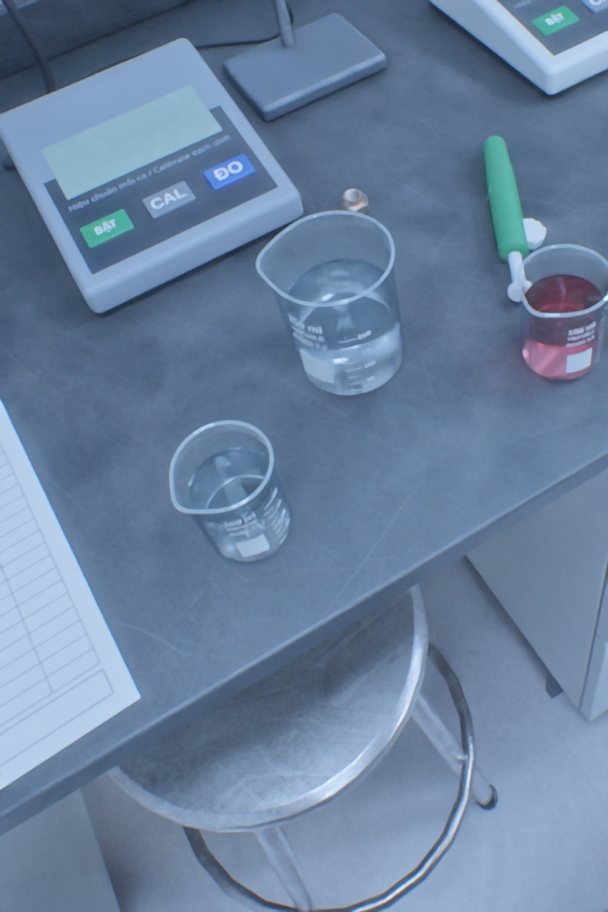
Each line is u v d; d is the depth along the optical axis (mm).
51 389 608
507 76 754
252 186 655
